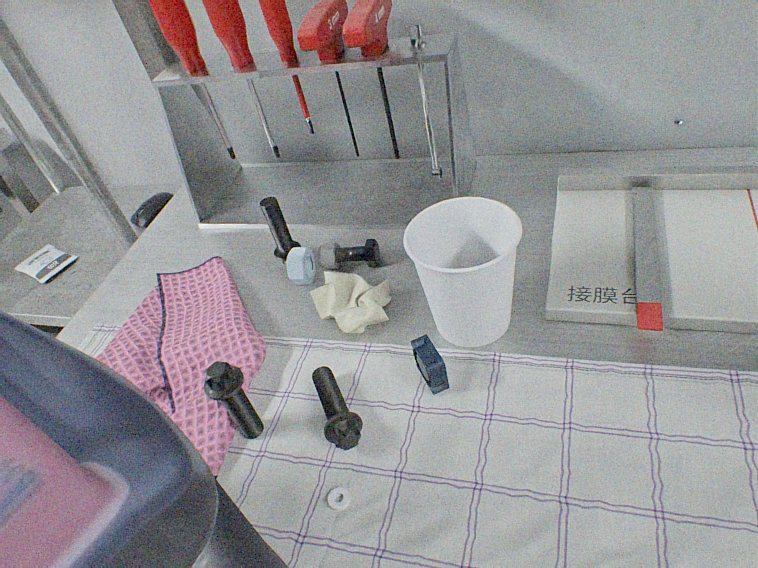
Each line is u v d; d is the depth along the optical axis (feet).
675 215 1.535
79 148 2.339
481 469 1.172
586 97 1.779
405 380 1.374
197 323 1.602
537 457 1.167
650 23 1.589
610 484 1.098
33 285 3.549
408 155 2.095
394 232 1.803
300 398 1.398
